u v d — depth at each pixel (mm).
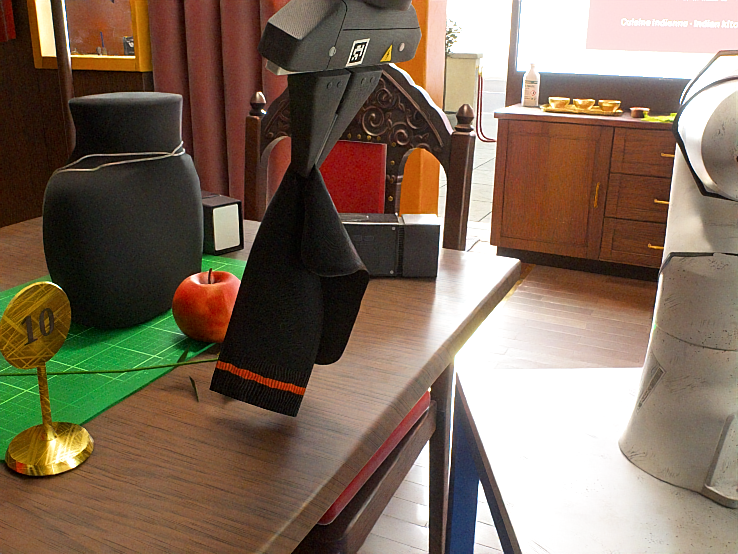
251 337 529
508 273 891
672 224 667
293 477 480
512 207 3203
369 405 573
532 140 3075
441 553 1381
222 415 556
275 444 518
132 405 568
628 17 3087
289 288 515
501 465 700
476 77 6762
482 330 2576
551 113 3055
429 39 1714
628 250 3041
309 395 588
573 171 3038
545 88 3390
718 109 523
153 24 2071
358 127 1212
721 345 629
